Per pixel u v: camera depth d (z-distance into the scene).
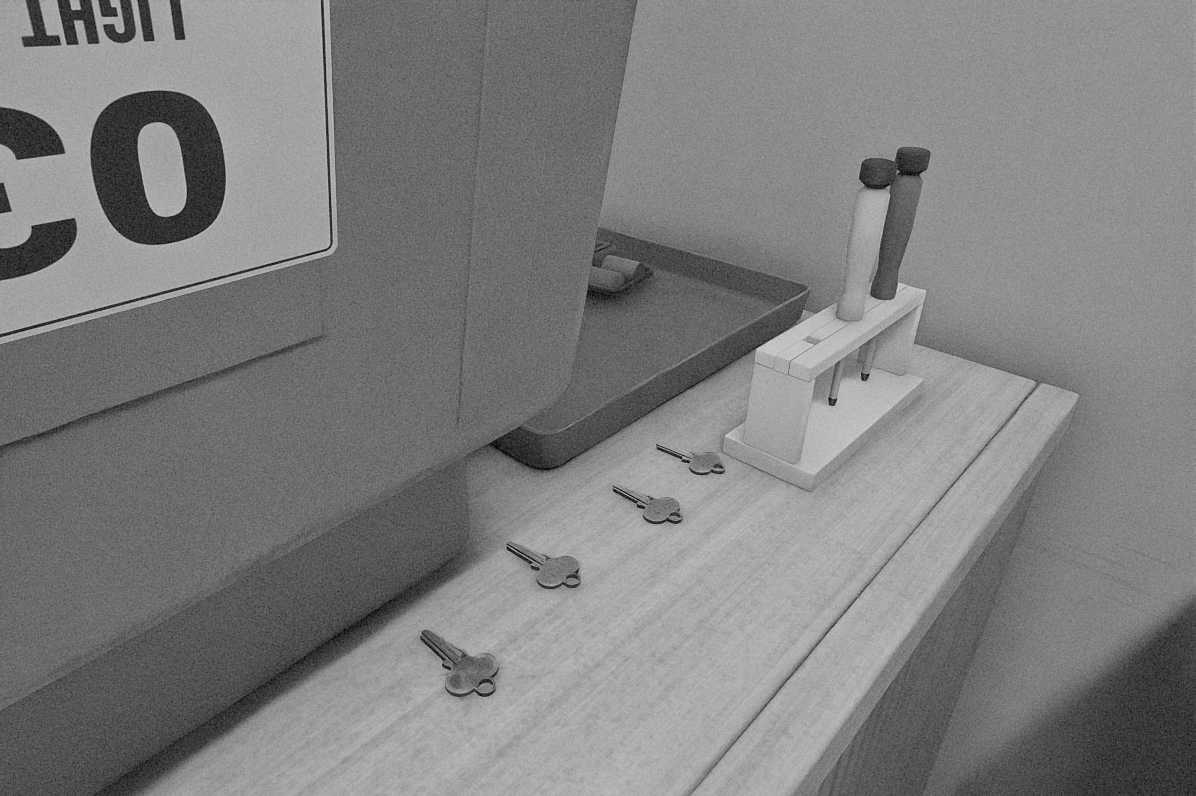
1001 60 0.496
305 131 0.146
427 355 0.205
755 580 0.351
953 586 0.378
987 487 0.420
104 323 0.134
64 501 0.146
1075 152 0.486
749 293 0.633
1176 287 0.476
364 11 0.144
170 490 0.163
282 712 0.283
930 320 0.585
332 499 0.204
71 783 0.238
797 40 0.578
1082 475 0.551
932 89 0.528
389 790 0.257
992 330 0.557
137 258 0.133
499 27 0.170
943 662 0.501
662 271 0.681
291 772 0.262
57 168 0.117
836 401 0.467
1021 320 0.542
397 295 0.186
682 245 0.715
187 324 0.147
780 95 0.602
